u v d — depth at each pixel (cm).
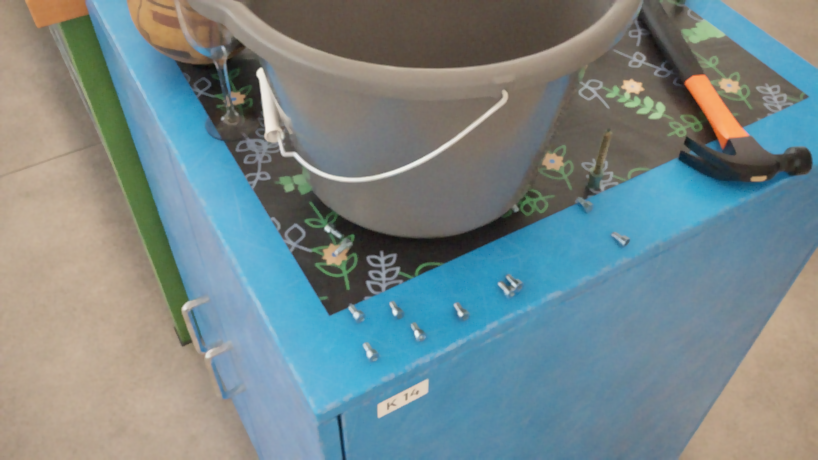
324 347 66.1
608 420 106.8
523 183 70.4
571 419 97.8
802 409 173.0
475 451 87.5
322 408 62.4
